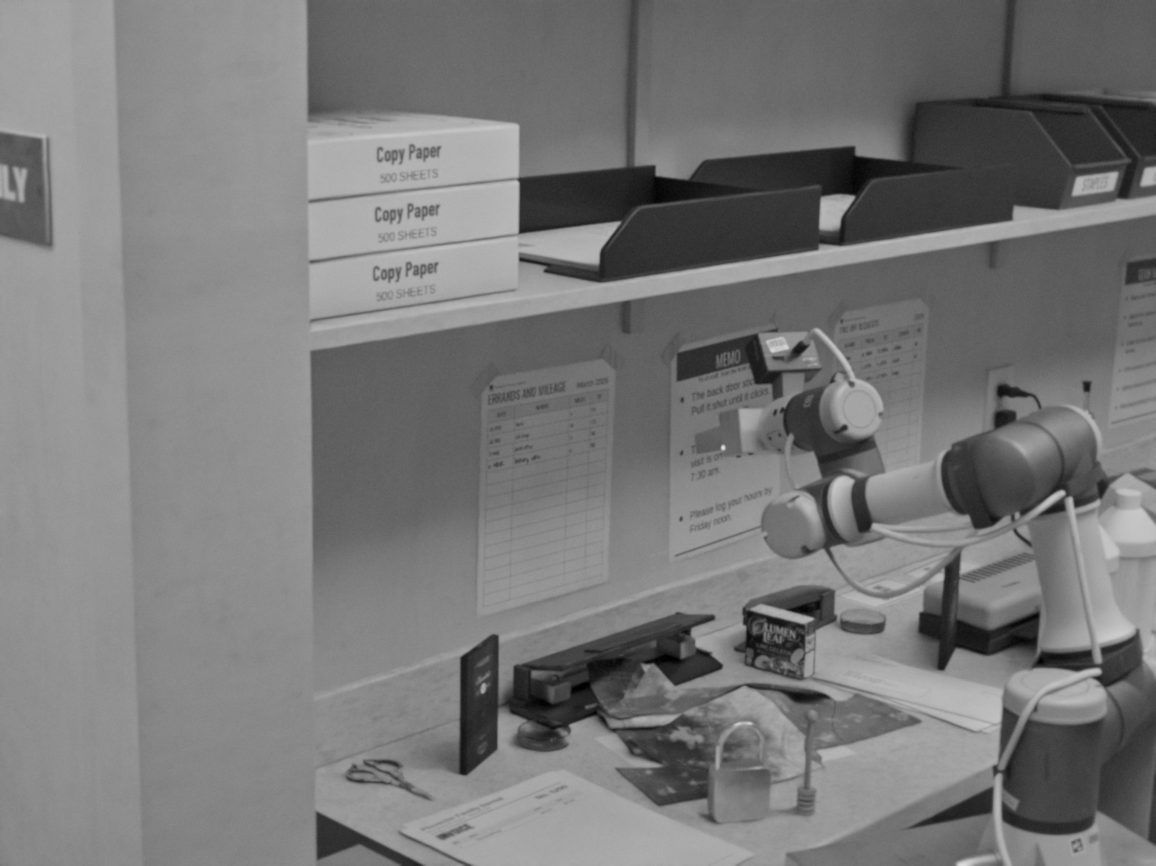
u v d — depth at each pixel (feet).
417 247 5.902
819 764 7.134
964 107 8.599
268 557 4.455
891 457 9.284
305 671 4.593
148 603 4.247
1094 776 5.849
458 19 6.937
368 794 6.827
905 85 8.841
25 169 4.312
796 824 6.665
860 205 7.283
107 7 3.944
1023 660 8.232
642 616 8.130
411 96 6.851
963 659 8.229
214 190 4.174
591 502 7.875
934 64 8.966
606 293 6.374
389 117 6.237
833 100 8.499
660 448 8.114
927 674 8.003
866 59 8.608
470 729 6.972
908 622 8.662
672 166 7.855
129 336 4.091
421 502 7.231
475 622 7.541
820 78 8.409
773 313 8.474
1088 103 9.303
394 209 5.802
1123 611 8.063
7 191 4.379
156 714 4.315
